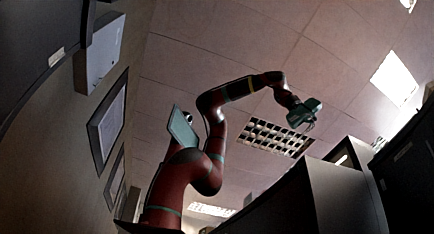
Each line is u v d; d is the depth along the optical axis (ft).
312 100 3.126
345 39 5.985
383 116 8.303
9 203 1.035
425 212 1.027
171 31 6.250
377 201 1.833
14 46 0.431
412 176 1.419
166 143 10.157
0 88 0.401
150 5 5.219
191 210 16.219
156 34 6.309
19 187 1.374
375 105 7.872
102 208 6.352
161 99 8.239
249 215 2.466
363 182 1.974
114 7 3.088
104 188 6.343
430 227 0.841
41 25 0.595
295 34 6.137
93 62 2.688
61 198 2.826
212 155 3.187
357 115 8.372
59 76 2.171
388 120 8.476
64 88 2.427
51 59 0.814
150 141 10.134
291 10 5.574
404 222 1.272
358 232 1.391
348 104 7.976
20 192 1.385
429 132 1.313
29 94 0.688
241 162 10.975
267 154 10.441
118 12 3.087
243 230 2.453
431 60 5.506
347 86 7.340
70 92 2.671
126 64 5.412
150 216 1.889
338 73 6.979
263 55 6.770
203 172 2.525
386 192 1.728
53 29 0.724
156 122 9.165
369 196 1.835
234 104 8.300
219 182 2.838
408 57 5.845
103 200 6.393
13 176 1.247
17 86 0.553
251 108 8.411
